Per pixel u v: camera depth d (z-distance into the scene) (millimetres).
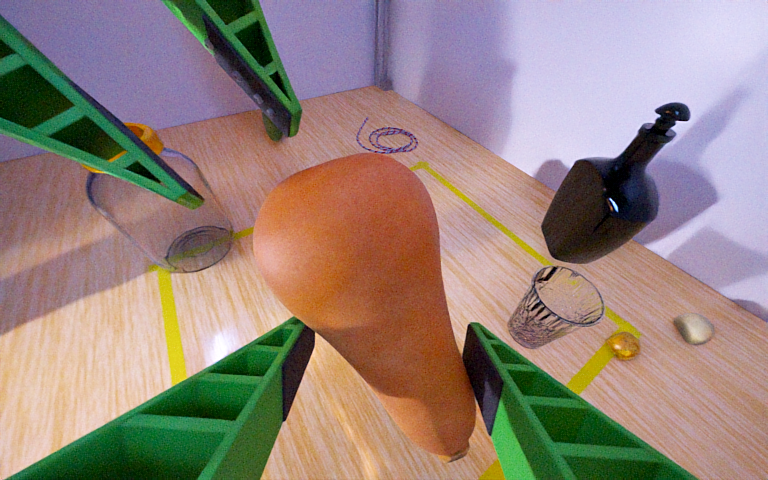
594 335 344
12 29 66
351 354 84
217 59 91
